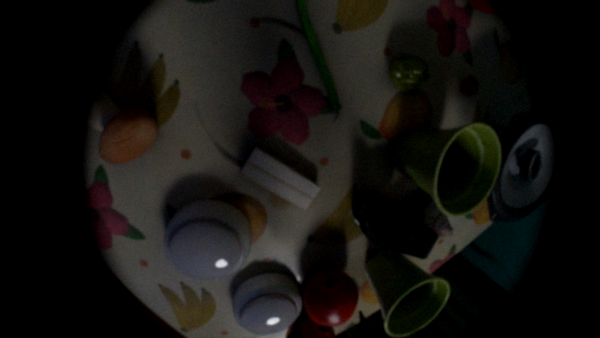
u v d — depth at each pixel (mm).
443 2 222
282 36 188
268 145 211
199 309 238
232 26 174
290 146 218
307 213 244
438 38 233
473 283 841
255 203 223
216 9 166
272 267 251
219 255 188
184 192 199
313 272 271
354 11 199
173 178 193
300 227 247
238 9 171
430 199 296
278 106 204
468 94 247
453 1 225
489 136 189
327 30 197
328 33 198
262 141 208
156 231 200
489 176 204
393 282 233
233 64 183
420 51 231
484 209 345
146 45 157
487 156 204
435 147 185
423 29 224
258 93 196
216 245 186
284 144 215
